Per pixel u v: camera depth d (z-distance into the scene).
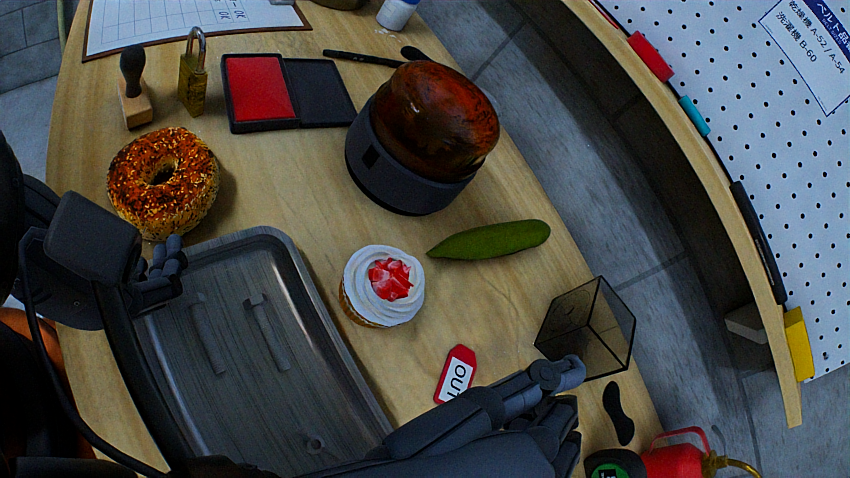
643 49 0.297
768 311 0.239
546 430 0.104
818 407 0.246
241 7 0.383
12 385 0.213
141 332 0.187
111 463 0.051
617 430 0.395
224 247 0.242
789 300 0.275
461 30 0.558
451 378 0.313
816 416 0.247
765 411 0.316
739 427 0.350
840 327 0.216
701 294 0.386
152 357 0.189
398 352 0.303
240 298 0.250
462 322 0.350
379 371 0.286
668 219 0.403
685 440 0.423
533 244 0.412
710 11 0.265
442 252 0.353
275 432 0.220
